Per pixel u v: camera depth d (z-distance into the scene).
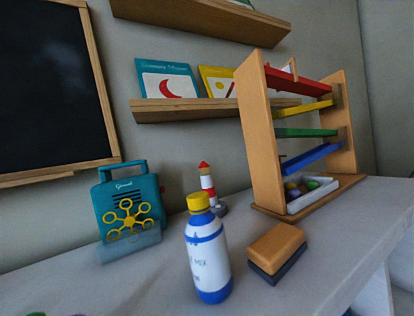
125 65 0.435
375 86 1.135
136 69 0.425
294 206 0.305
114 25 0.425
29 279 0.271
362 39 1.150
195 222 0.171
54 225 0.359
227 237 0.288
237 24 0.528
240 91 0.351
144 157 0.450
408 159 1.058
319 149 0.497
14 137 0.326
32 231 0.342
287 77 0.357
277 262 0.178
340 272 0.176
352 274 0.173
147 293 0.196
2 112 0.319
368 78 1.161
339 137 0.505
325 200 0.347
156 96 0.414
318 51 0.882
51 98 0.354
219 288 0.164
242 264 0.215
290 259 0.196
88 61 0.387
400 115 1.052
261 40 0.633
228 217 0.371
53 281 0.254
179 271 0.224
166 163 0.478
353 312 0.273
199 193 0.189
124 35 0.435
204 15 0.470
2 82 0.320
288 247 0.195
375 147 1.201
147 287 0.206
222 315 0.154
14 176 0.320
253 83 0.308
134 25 0.448
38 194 0.348
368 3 1.086
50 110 0.352
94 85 0.391
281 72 0.347
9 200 0.328
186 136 0.510
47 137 0.349
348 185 0.407
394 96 1.060
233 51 0.608
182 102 0.397
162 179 0.472
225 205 0.396
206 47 0.553
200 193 0.188
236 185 0.597
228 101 0.462
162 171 0.472
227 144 0.583
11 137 0.324
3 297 0.238
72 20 0.375
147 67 0.441
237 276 0.197
